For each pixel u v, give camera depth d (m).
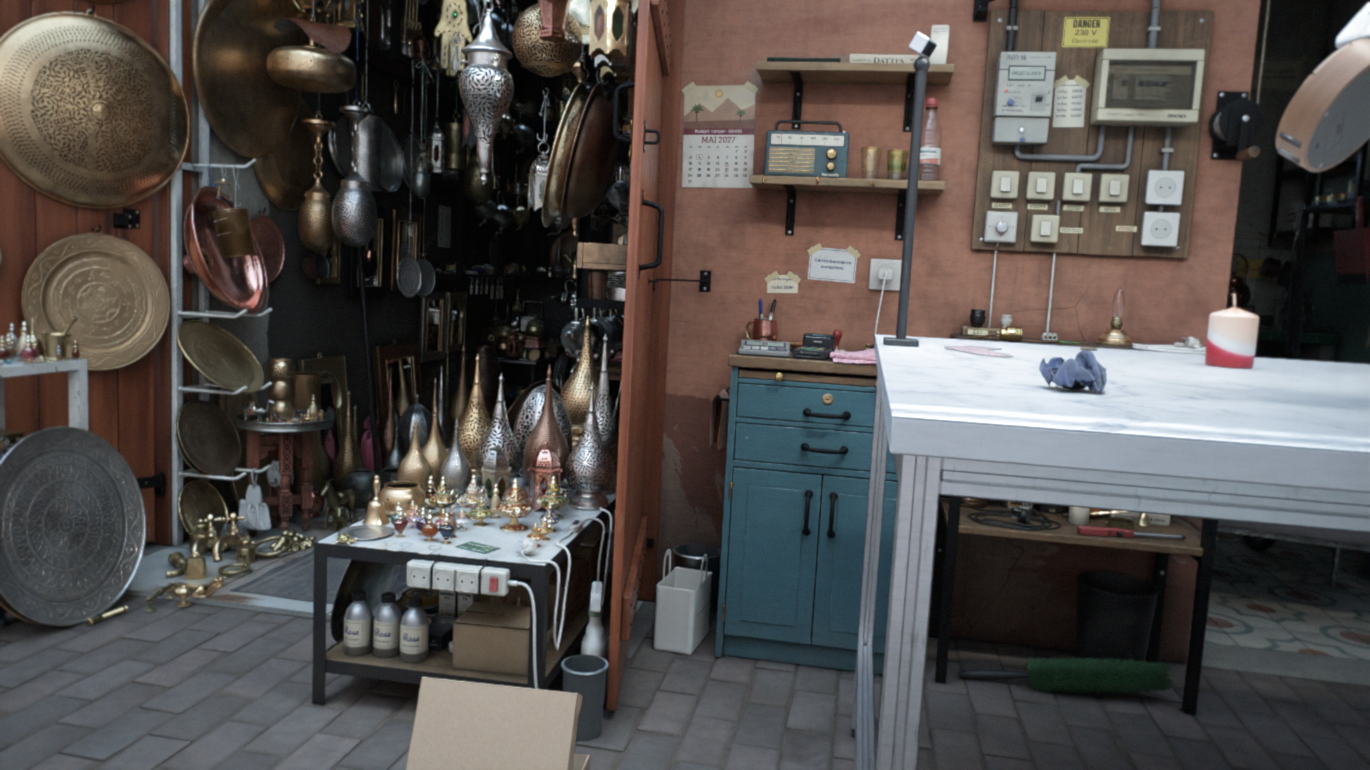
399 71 4.283
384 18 4.270
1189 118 2.396
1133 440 0.737
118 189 2.901
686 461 2.829
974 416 0.792
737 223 2.735
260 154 3.444
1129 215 2.524
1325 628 2.970
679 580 2.675
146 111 2.911
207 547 3.135
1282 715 2.326
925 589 0.786
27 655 2.293
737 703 2.235
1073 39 2.509
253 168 3.470
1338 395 1.163
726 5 2.683
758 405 2.411
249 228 3.125
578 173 2.515
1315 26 4.884
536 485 2.432
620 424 2.042
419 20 4.613
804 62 2.496
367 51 4.002
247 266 3.334
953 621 2.727
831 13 2.633
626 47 2.023
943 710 2.254
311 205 3.697
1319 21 4.878
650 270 2.562
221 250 3.108
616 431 2.674
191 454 3.121
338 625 2.360
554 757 1.701
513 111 5.290
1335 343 4.509
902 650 0.801
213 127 3.206
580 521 2.308
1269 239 4.976
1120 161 2.516
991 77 2.555
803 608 2.439
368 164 3.707
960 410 0.827
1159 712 2.301
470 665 2.091
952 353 1.560
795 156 2.572
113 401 3.011
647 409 2.832
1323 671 2.616
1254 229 5.025
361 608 2.137
